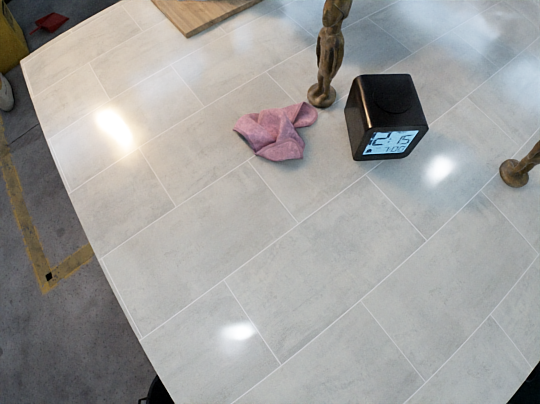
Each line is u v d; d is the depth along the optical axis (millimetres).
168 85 644
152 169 567
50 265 1360
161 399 988
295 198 535
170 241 513
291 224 518
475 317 449
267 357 441
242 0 722
